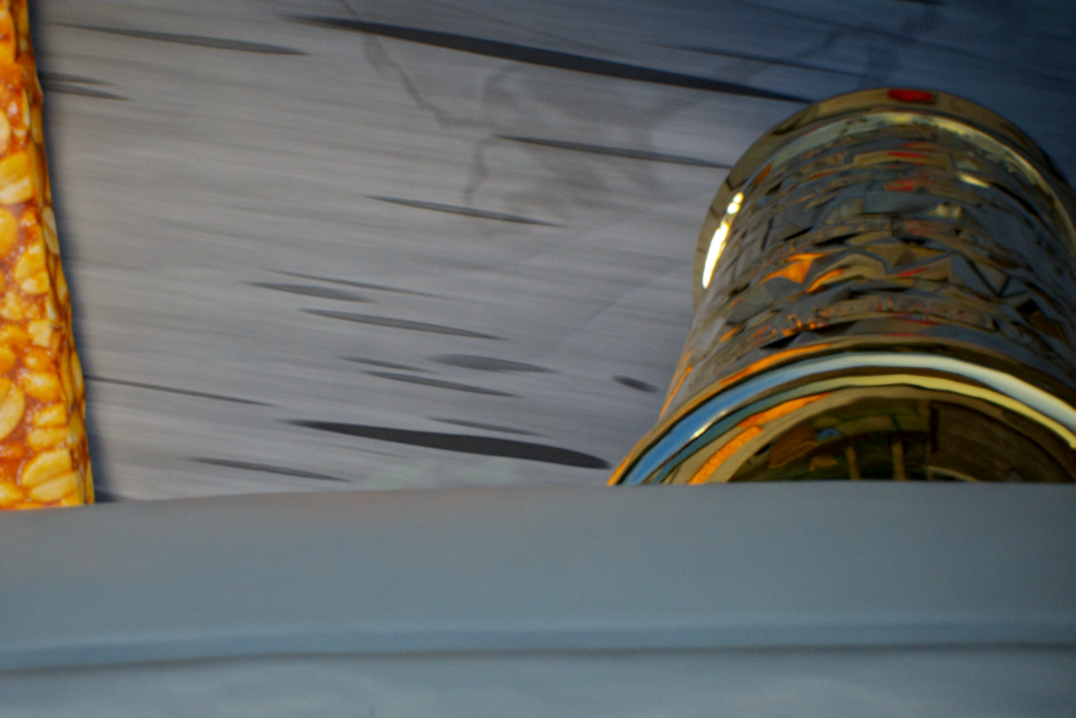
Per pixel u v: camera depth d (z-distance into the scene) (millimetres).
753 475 227
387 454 476
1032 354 251
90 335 475
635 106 455
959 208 318
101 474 483
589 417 470
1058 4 443
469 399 471
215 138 463
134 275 471
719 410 236
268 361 473
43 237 459
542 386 469
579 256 462
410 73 457
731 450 231
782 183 359
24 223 456
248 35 459
